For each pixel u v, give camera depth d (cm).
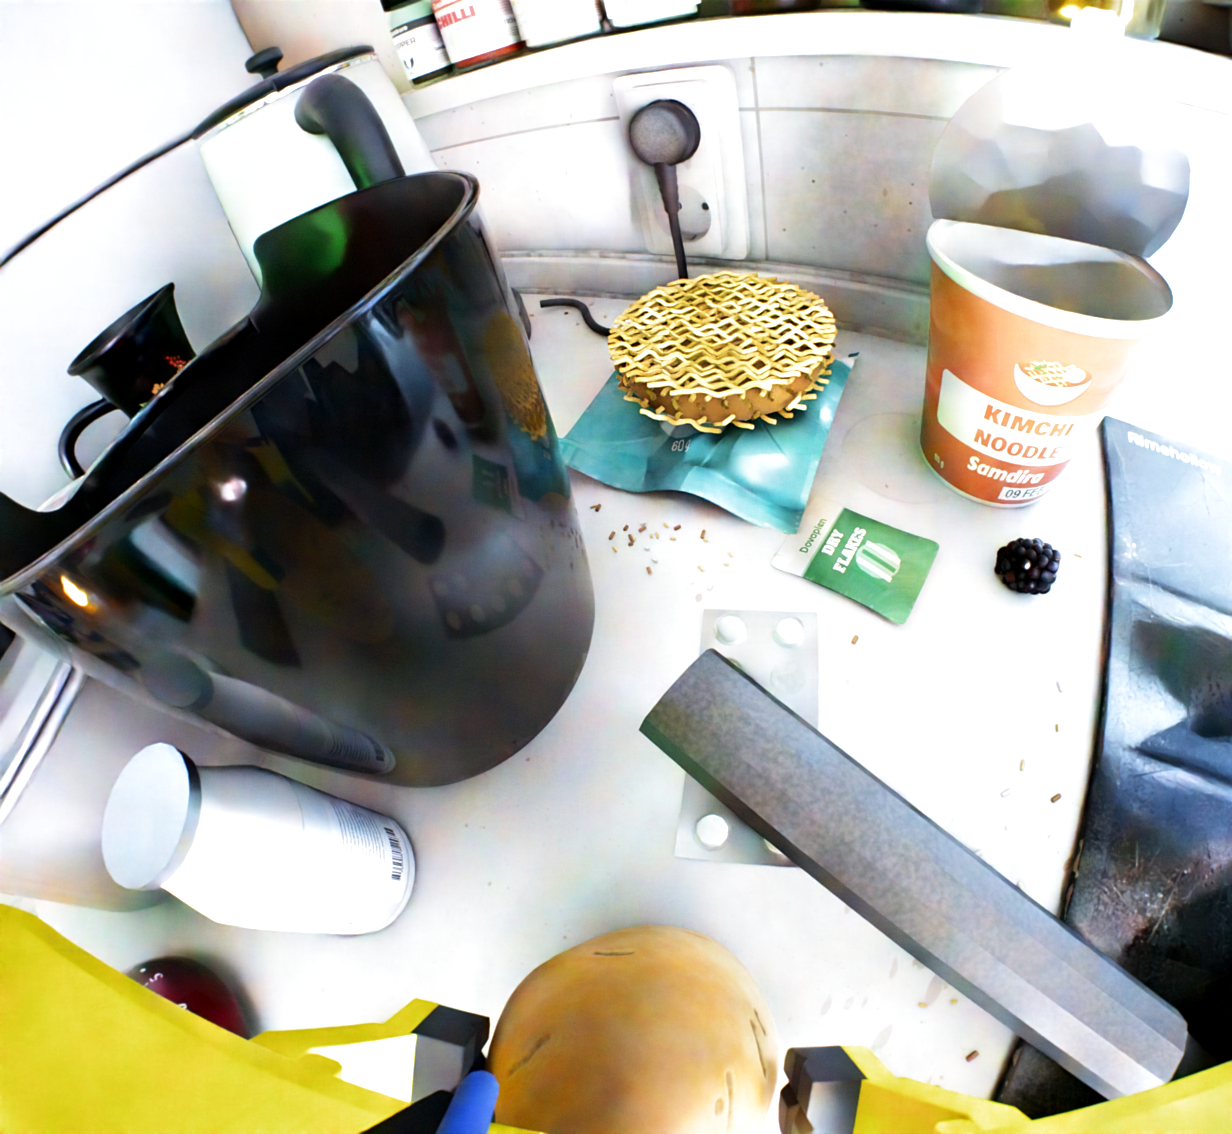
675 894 15.6
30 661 12.4
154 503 6.2
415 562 10.4
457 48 29.2
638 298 37.0
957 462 20.7
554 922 15.7
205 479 6.5
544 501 14.3
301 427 7.3
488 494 11.6
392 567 9.9
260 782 12.3
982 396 17.2
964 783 15.4
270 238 15.8
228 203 22.0
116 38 20.0
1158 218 12.2
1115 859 12.1
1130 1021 6.7
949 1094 5.1
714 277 26.7
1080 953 7.8
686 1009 6.8
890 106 19.9
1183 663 14.7
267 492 7.3
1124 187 12.1
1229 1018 6.9
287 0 36.1
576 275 38.4
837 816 10.1
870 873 9.5
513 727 17.5
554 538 15.4
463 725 15.1
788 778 10.6
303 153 20.5
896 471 23.5
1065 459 18.0
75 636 7.0
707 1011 6.9
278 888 11.2
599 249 36.5
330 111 16.3
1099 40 8.8
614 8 23.7
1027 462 18.2
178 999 12.3
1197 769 12.6
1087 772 14.3
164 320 22.6
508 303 11.8
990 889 8.9
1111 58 9.0
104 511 5.8
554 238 37.5
